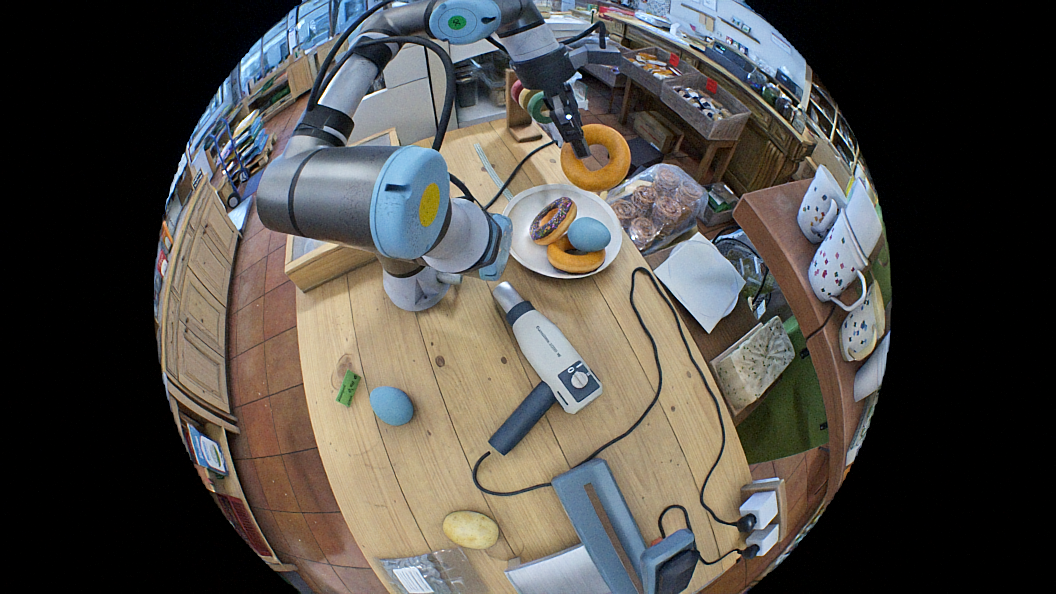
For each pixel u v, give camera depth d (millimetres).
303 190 170
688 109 1394
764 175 1552
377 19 183
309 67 2668
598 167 1947
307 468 1065
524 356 528
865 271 199
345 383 466
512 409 487
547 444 461
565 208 546
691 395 492
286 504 926
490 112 904
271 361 1303
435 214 209
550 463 447
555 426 475
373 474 423
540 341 475
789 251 296
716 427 461
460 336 542
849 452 133
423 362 519
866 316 158
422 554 359
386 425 466
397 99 704
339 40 132
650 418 477
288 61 2363
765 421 631
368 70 206
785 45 883
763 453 635
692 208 913
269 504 884
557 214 552
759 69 1700
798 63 942
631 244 636
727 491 396
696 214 1783
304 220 180
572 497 372
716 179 1820
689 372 512
